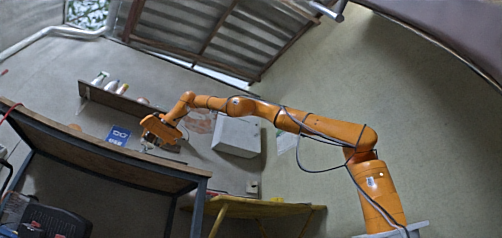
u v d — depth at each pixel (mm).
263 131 1858
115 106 1177
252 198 752
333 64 1374
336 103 1183
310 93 1481
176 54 2024
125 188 916
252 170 1517
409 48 806
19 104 416
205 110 1703
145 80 1547
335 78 1291
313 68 1595
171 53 2194
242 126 1600
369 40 1112
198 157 1341
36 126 445
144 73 1593
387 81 889
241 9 1793
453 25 62
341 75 1247
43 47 1071
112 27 1650
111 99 1117
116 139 1078
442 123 552
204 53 2262
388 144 752
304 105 1481
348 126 469
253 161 1590
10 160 555
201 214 603
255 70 2573
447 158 481
